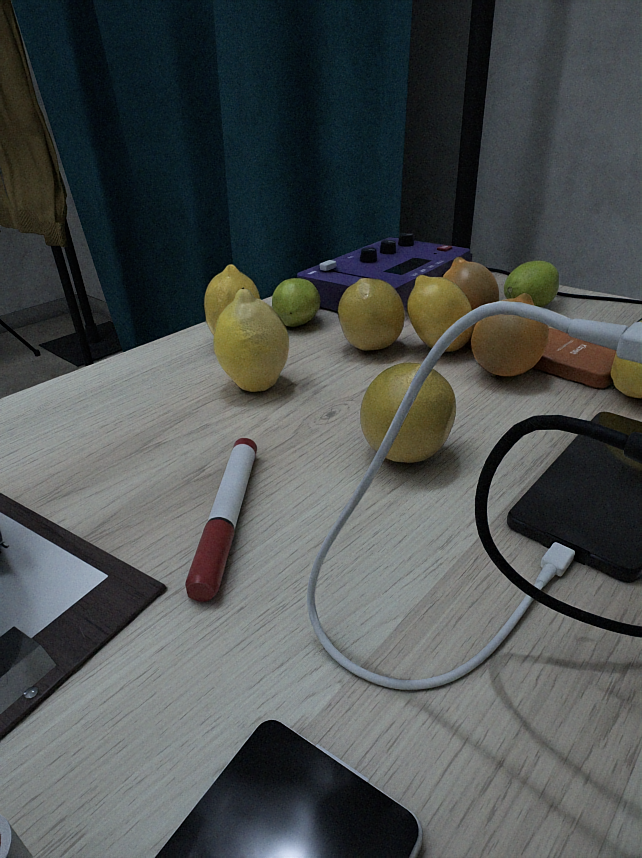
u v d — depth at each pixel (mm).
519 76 1131
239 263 1539
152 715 244
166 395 495
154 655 270
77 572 313
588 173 1121
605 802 208
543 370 502
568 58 1063
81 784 221
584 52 1042
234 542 334
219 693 252
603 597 289
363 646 269
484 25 925
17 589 304
